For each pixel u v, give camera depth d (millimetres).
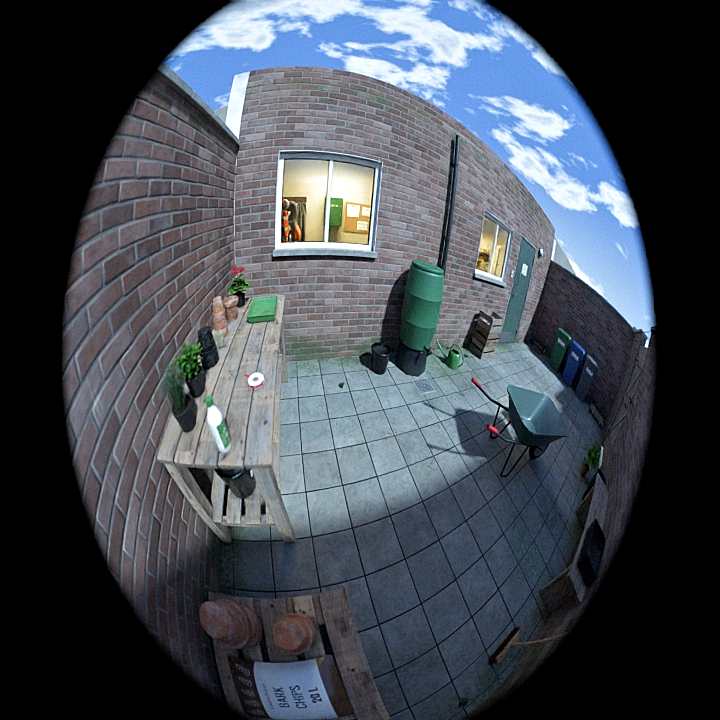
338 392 2280
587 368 2341
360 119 1569
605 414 1831
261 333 1327
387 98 1487
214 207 1123
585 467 1172
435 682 353
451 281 2833
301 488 1401
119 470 222
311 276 2225
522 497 1309
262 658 341
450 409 2248
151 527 312
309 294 2305
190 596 358
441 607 778
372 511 1338
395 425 2008
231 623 307
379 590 907
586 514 715
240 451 659
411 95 1496
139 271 400
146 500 338
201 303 1093
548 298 3860
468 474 1590
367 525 1253
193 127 501
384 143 1762
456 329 3286
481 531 1159
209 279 1210
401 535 1204
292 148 1540
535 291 3768
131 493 258
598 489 614
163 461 493
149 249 448
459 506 1359
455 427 2036
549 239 3205
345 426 1934
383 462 1675
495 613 617
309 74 1150
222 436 604
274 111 1268
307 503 1321
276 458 1210
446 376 2751
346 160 1804
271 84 1082
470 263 2796
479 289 3079
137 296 408
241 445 679
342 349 2756
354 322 2643
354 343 2778
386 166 1898
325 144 1621
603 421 1878
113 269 227
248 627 369
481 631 552
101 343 196
